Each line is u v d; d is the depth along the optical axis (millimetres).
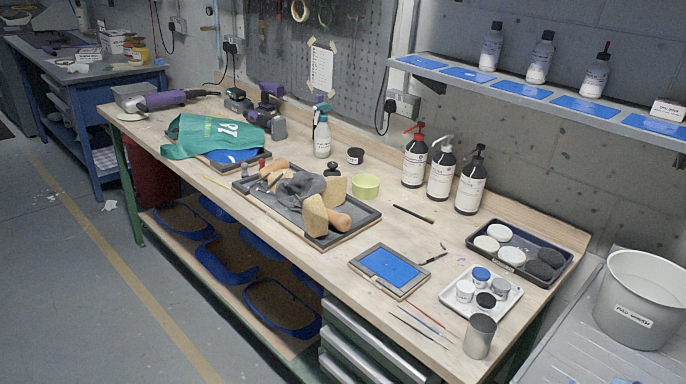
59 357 1990
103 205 3063
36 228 2794
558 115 1131
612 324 1102
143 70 2906
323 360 1414
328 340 1345
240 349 2086
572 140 1347
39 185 3238
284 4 2044
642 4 1116
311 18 1951
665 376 1030
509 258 1326
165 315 2239
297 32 2076
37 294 2311
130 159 2876
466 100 1560
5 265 2485
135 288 2390
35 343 2047
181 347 2076
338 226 1350
